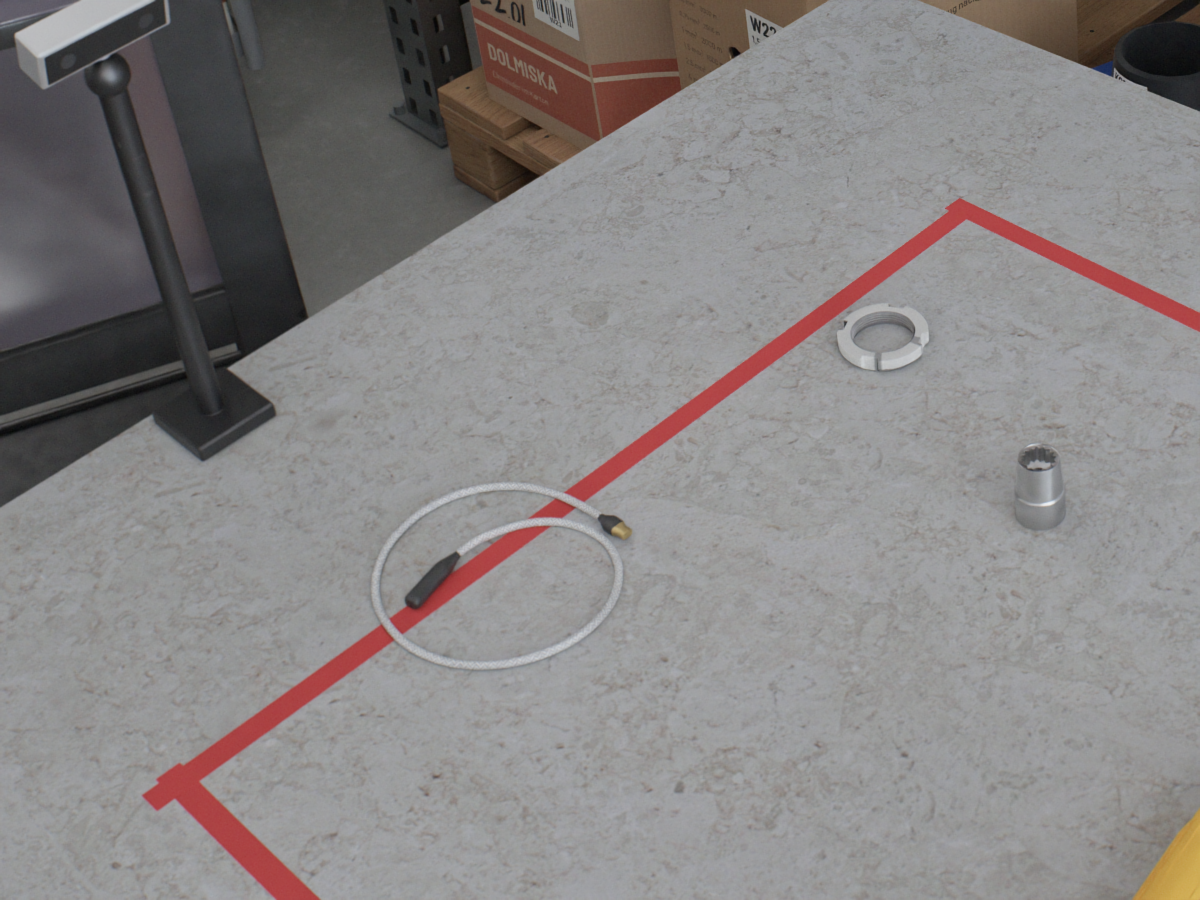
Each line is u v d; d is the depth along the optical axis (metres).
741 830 1.063
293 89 3.055
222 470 1.317
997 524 1.247
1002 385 1.354
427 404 1.366
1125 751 1.094
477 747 1.117
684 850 1.053
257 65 2.808
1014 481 1.278
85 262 1.590
